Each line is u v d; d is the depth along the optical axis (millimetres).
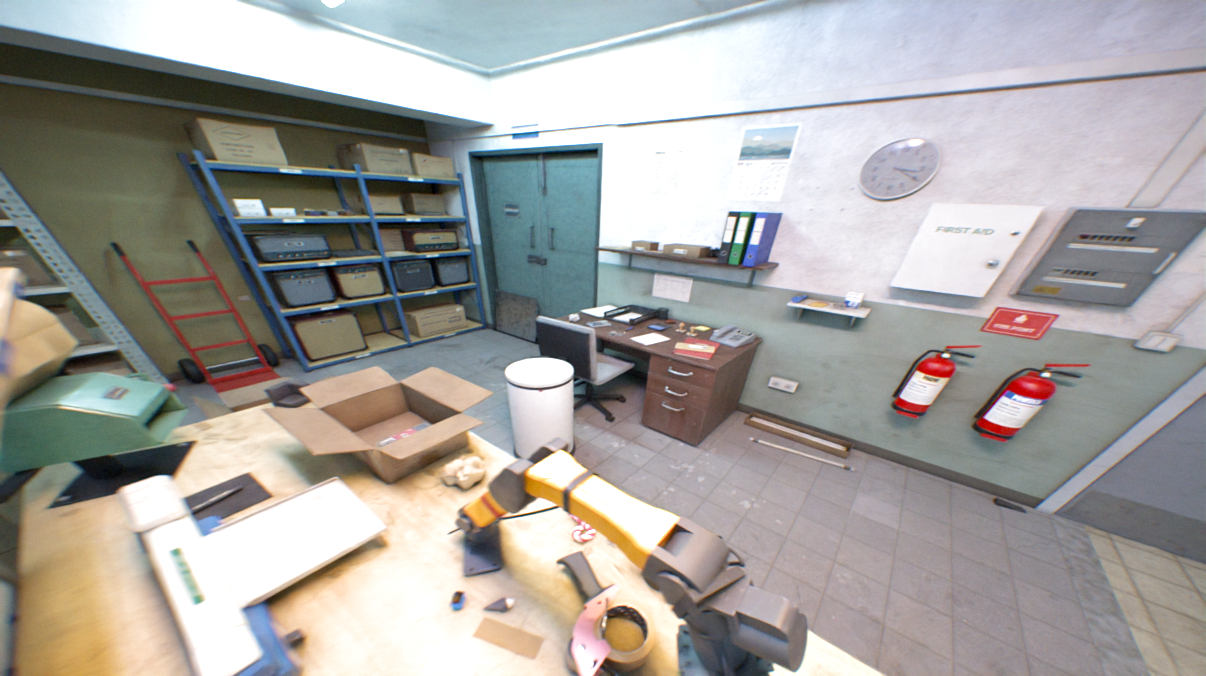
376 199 3213
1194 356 1431
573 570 679
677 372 2097
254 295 2999
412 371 3213
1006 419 1727
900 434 2184
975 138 1514
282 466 962
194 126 2272
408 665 565
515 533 795
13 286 456
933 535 1768
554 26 2031
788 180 1956
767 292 2275
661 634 619
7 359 291
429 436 880
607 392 2984
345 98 2307
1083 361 1612
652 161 2337
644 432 2479
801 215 1991
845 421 2343
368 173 2871
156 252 2556
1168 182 1276
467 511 671
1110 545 1750
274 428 1115
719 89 1959
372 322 3819
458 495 891
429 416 1143
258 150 2404
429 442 849
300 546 679
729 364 2111
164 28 1675
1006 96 1422
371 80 2283
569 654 542
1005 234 1483
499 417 2586
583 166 2756
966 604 1459
